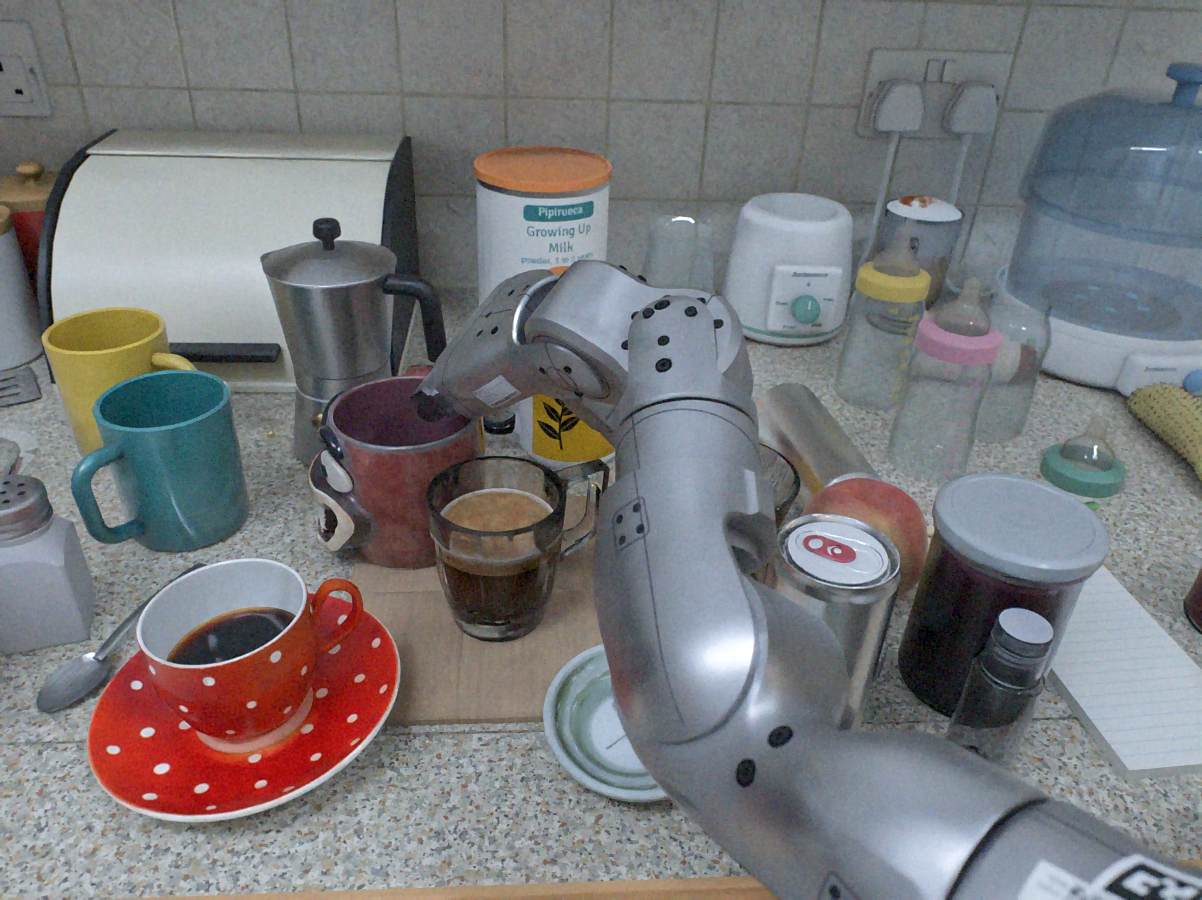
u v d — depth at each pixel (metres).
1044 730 0.513
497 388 0.467
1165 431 0.764
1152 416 0.782
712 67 0.924
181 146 0.857
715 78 0.928
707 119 0.950
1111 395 0.862
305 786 0.431
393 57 0.899
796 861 0.246
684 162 0.971
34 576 0.510
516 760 0.482
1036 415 0.823
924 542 0.562
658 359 0.368
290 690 0.451
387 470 0.548
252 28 0.878
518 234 0.831
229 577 0.489
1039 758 0.496
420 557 0.590
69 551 0.528
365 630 0.525
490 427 0.717
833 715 0.306
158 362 0.672
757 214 0.884
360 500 0.565
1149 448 0.781
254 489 0.680
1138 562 0.646
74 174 0.807
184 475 0.585
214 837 0.437
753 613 0.295
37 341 0.838
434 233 0.995
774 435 0.699
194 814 0.420
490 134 0.944
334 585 0.478
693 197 0.992
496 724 0.501
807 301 0.867
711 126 0.953
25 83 0.882
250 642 0.478
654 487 0.335
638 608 0.316
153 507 0.592
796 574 0.393
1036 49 0.933
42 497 0.505
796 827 0.249
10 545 0.500
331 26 0.881
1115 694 0.527
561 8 0.886
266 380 0.802
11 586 0.508
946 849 0.219
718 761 0.284
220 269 0.779
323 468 0.566
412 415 0.637
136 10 0.863
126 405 0.616
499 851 0.437
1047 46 0.932
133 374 0.665
